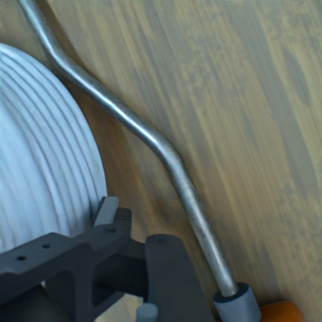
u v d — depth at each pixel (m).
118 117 0.194
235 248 0.214
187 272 0.099
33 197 0.138
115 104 0.193
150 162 0.217
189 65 0.205
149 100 0.212
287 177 0.203
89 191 0.165
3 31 0.224
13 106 0.143
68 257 0.096
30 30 0.220
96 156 0.175
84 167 0.163
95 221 0.134
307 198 0.202
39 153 0.142
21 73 0.162
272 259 0.210
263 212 0.208
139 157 0.218
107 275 0.121
